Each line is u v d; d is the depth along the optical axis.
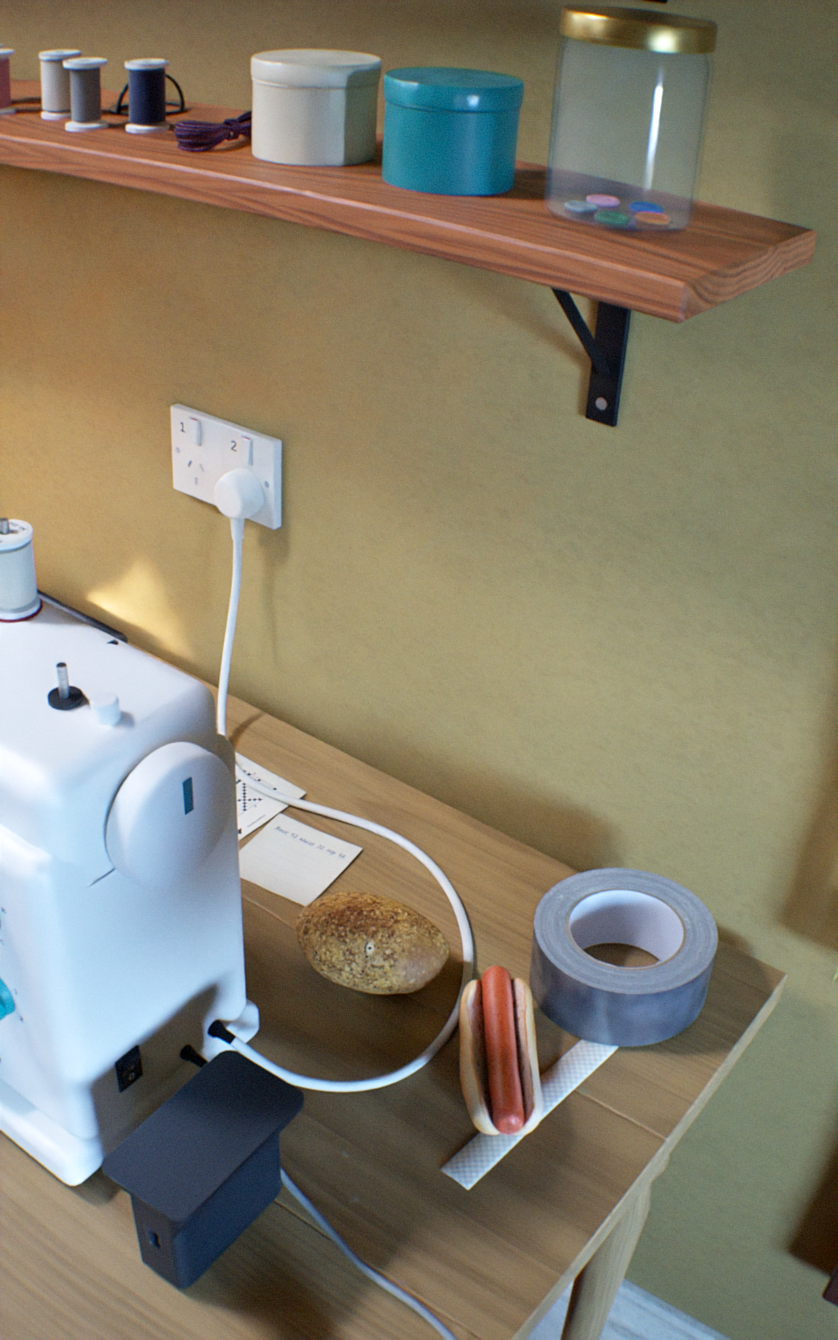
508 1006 0.836
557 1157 0.781
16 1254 0.698
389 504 0.983
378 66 0.729
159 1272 0.687
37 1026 0.680
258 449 1.028
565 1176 0.769
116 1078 0.721
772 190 0.701
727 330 0.758
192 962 0.742
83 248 1.062
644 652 0.901
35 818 0.606
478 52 0.769
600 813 0.990
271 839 1.009
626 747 0.947
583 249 0.616
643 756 0.941
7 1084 0.758
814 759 0.853
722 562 0.832
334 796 1.058
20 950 0.648
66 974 0.650
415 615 1.017
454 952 0.923
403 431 0.944
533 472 0.891
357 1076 0.826
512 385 0.869
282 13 0.840
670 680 0.898
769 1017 0.975
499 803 1.051
